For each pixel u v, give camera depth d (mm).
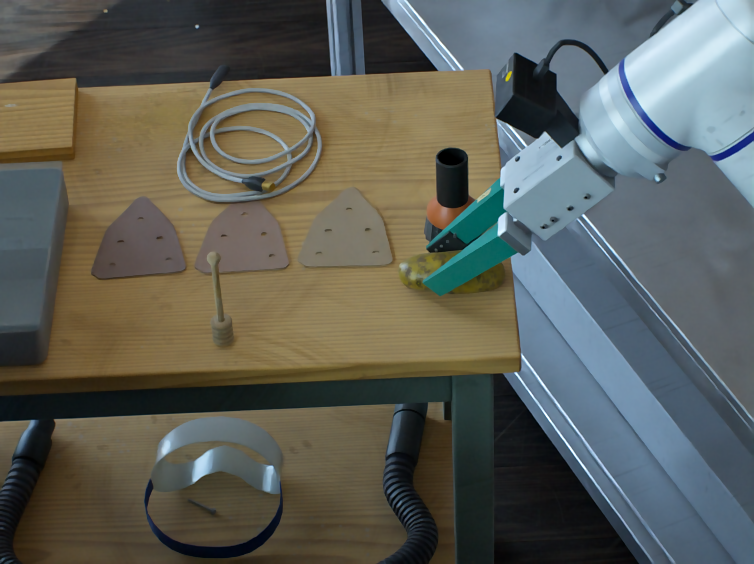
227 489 2413
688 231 2285
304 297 1938
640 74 1740
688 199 2327
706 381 2148
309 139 2110
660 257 2255
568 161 1791
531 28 2587
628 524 2506
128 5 3628
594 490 2569
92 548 2354
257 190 2047
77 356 1890
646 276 2233
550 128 1795
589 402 2648
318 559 2328
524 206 1827
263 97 2174
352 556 2329
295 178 2071
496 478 2755
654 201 2326
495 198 1898
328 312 1921
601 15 2602
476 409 1950
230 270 1967
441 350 1877
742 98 1712
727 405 2118
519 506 2716
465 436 1976
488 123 2126
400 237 1997
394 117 2139
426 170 2072
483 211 1909
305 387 1938
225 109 2161
